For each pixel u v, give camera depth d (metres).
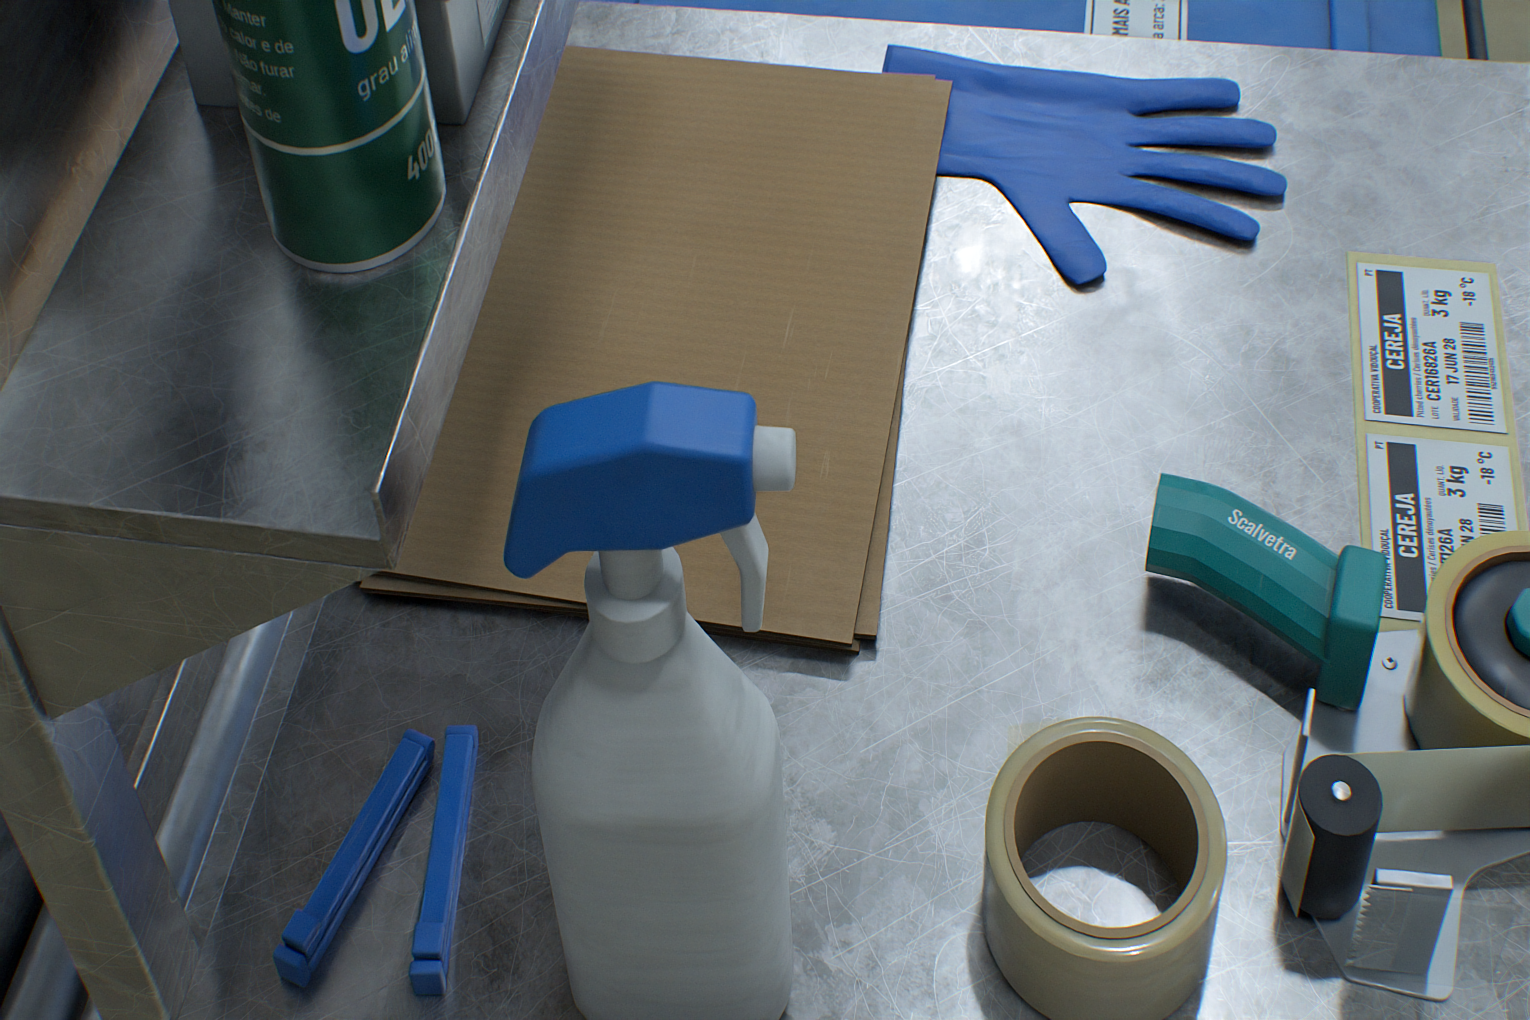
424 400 0.614
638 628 0.649
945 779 0.858
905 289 1.029
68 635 0.653
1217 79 1.118
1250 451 0.960
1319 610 0.848
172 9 0.699
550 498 0.619
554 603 0.924
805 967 0.807
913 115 1.115
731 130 1.118
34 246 0.679
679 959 0.749
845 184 1.083
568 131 1.128
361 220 0.651
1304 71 1.132
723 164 1.100
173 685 0.800
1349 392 0.979
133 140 0.715
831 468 0.958
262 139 0.637
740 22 1.195
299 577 0.610
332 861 0.838
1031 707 0.878
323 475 0.609
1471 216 1.050
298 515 0.599
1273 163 1.086
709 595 0.916
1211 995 0.788
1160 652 0.891
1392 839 0.823
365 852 0.840
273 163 0.641
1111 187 1.079
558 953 0.819
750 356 1.009
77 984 1.024
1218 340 1.007
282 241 0.667
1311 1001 0.784
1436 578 0.837
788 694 0.891
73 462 0.619
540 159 1.115
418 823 0.862
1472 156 1.079
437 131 0.677
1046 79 1.132
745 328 1.021
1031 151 1.103
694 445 0.602
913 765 0.863
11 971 1.034
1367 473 0.946
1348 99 1.114
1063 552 0.930
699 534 0.623
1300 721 0.864
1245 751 0.856
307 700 0.907
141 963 0.778
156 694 0.797
